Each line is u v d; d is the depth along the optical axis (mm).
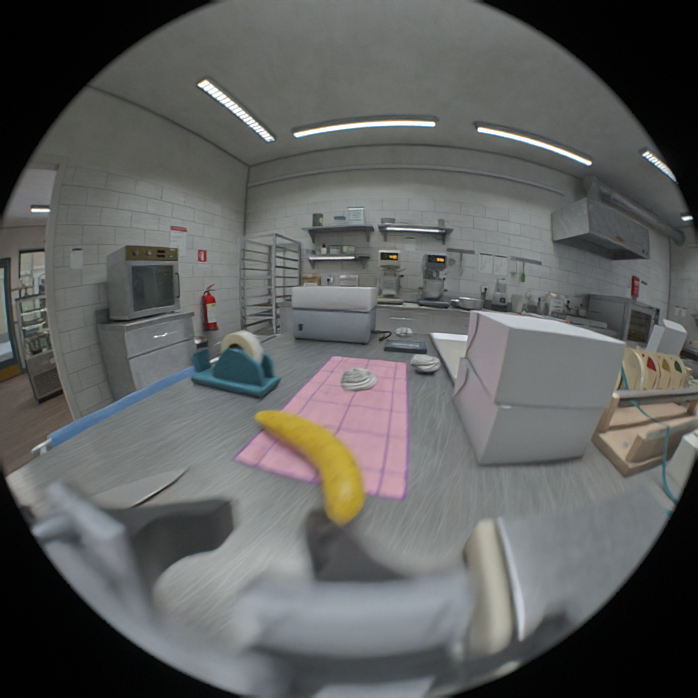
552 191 1725
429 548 114
